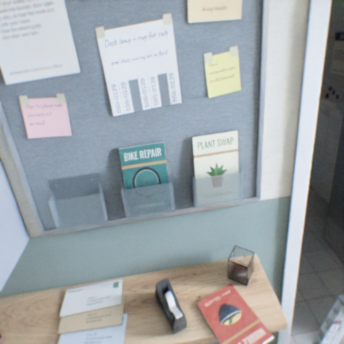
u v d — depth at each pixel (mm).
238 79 792
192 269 1049
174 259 1053
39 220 908
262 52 767
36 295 1028
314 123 871
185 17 720
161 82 777
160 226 986
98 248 999
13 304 1004
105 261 1025
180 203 941
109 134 823
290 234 1041
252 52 770
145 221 972
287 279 1133
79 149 832
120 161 860
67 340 858
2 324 937
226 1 713
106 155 848
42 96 763
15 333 903
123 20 709
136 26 717
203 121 835
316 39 772
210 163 877
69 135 808
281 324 828
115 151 846
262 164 927
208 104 816
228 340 796
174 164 882
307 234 2444
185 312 897
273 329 834
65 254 995
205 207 950
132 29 718
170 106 807
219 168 885
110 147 839
